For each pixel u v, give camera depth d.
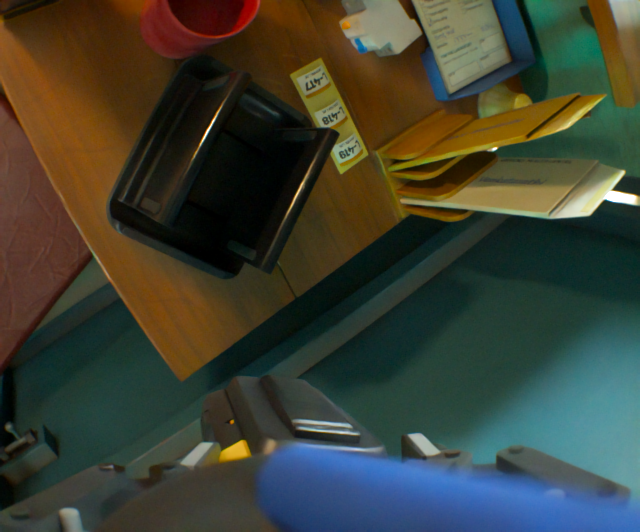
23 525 0.077
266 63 0.475
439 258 0.739
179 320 0.489
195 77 0.428
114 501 0.122
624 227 0.623
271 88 0.484
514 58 0.631
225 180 0.468
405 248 0.849
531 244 0.716
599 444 0.387
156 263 0.464
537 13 0.584
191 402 0.685
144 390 0.753
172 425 0.595
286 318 0.793
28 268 0.651
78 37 0.372
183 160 0.358
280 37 0.475
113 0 0.378
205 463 0.151
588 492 0.087
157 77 0.422
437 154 0.483
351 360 0.646
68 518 0.088
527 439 0.433
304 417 0.181
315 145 0.405
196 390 0.707
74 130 0.394
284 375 0.642
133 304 0.460
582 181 0.429
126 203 0.412
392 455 0.485
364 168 0.563
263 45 0.468
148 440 0.582
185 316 0.491
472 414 0.491
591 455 0.382
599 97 0.373
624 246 0.616
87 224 0.420
